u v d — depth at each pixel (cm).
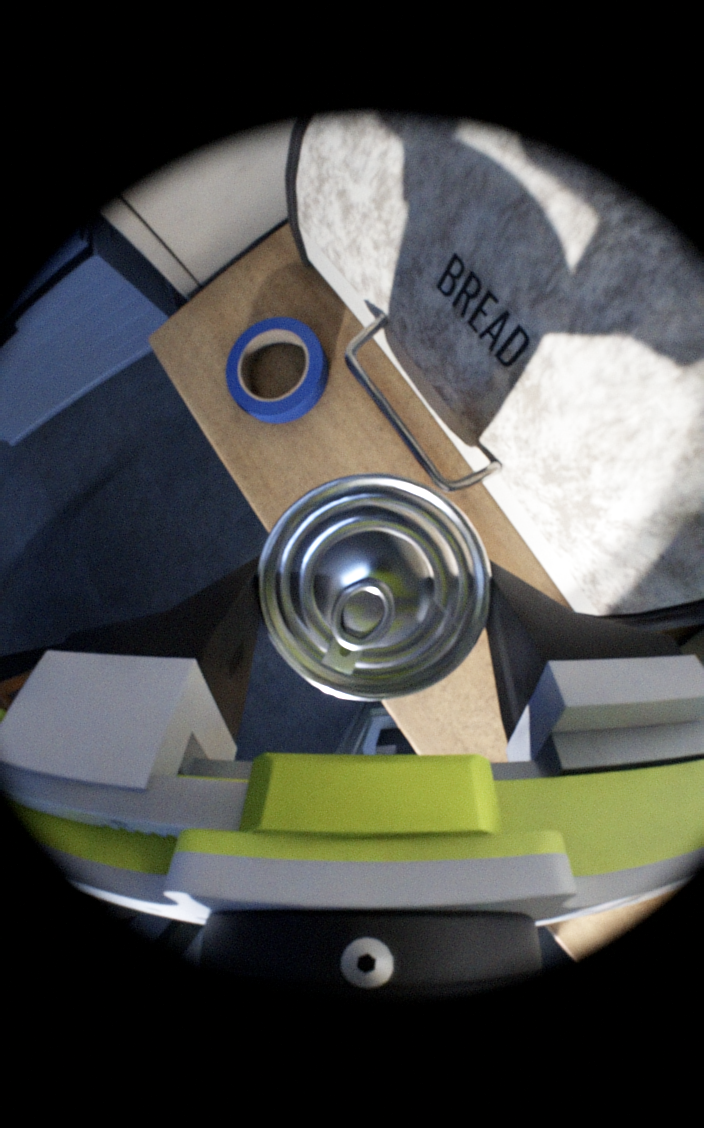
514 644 10.2
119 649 8.5
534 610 10.3
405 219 18.1
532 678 8.9
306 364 28.0
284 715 123.7
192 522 128.4
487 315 17.7
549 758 7.9
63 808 5.6
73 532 135.6
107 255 92.3
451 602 12.5
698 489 14.5
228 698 9.9
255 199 27.5
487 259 16.3
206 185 24.0
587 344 15.2
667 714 7.7
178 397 129.6
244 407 28.6
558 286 14.9
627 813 6.6
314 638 12.9
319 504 11.9
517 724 9.8
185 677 7.7
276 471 30.1
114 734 6.6
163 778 6.2
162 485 130.2
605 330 14.4
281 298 30.1
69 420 136.5
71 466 136.0
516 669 10.0
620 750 7.5
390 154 16.6
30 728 6.5
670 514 15.8
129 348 126.2
